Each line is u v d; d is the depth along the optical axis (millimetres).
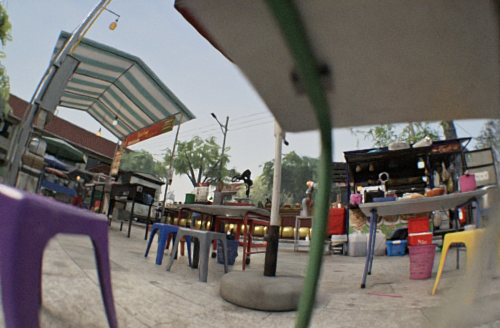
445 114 243
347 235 3655
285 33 165
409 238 2774
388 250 2741
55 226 213
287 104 311
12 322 93
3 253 126
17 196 159
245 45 212
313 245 273
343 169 4490
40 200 192
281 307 717
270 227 1017
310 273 262
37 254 166
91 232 305
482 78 144
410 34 147
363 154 3437
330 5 148
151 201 3008
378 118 304
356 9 144
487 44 99
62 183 5429
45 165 2332
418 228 2855
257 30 191
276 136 1177
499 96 149
